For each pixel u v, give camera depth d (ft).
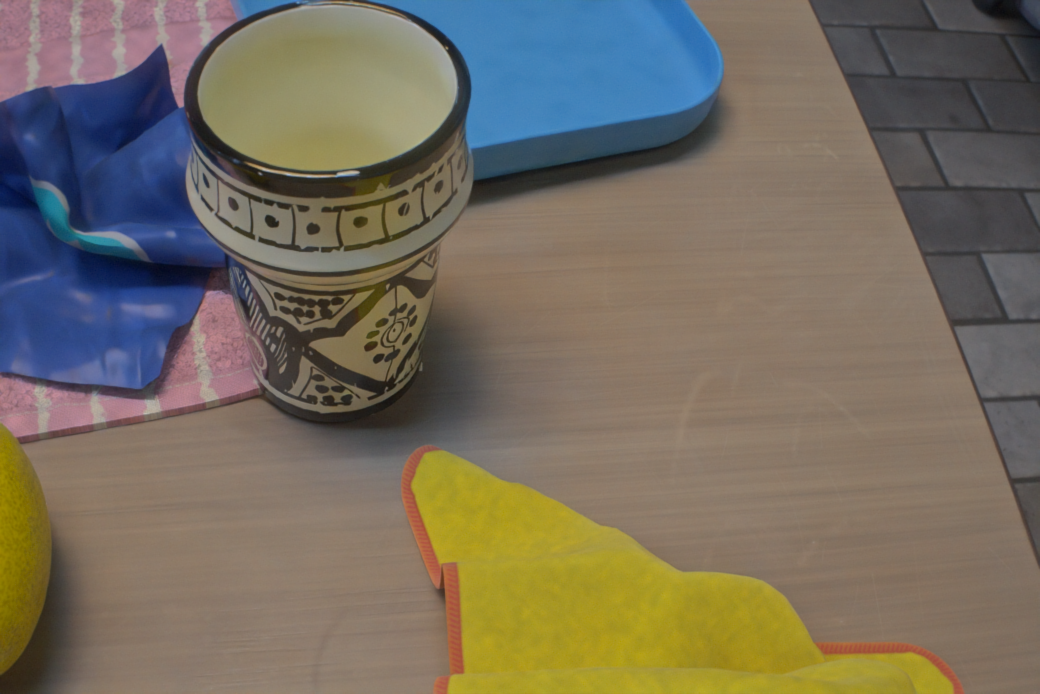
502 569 1.346
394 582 1.446
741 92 1.911
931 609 1.459
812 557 1.488
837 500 1.531
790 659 1.384
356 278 1.308
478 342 1.628
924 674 1.409
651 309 1.671
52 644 1.383
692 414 1.586
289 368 1.465
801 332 1.665
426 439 1.548
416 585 1.445
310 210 1.241
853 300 1.700
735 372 1.624
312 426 1.550
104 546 1.450
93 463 1.508
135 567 1.439
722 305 1.682
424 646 1.407
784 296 1.696
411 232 1.298
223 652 1.390
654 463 1.546
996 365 4.957
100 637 1.391
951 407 1.615
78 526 1.462
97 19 1.923
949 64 5.958
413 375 1.559
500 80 1.872
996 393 4.884
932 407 1.613
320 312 1.376
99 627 1.397
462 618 1.334
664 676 1.265
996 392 4.884
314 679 1.380
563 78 1.886
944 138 5.654
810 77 1.943
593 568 1.360
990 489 1.551
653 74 1.909
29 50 1.880
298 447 1.533
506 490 1.482
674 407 1.591
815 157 1.844
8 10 1.934
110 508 1.477
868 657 1.416
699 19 1.868
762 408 1.597
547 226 1.739
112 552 1.447
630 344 1.639
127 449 1.520
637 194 1.780
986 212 5.419
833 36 6.003
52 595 1.414
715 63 1.839
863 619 1.448
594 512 1.506
